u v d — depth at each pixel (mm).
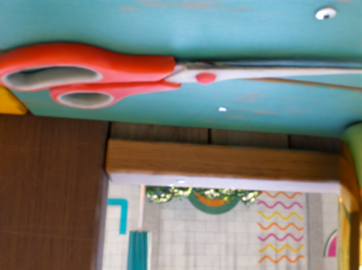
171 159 295
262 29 136
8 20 134
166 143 298
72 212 279
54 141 288
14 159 279
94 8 125
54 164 284
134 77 165
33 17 132
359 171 255
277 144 339
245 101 229
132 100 235
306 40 144
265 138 338
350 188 260
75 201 281
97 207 284
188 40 147
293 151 320
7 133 282
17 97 239
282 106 238
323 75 181
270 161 313
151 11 126
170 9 125
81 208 281
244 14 126
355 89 202
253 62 168
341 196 272
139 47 155
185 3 121
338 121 273
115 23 135
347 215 258
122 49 158
